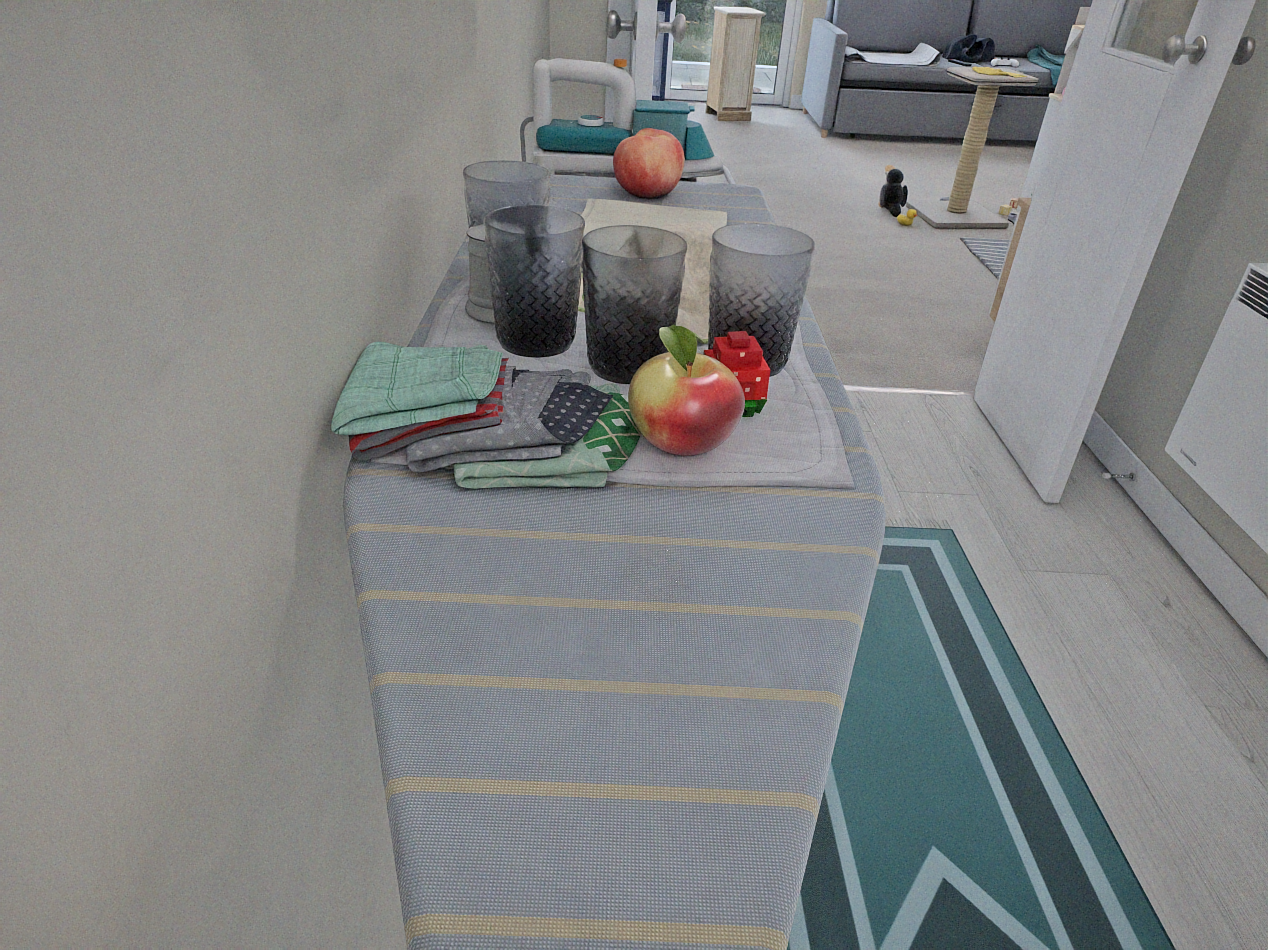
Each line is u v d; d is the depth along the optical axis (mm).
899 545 2014
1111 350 1971
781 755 403
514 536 531
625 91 1269
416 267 883
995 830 1397
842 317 3162
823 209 4309
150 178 390
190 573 442
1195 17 1721
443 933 328
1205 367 1845
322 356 618
